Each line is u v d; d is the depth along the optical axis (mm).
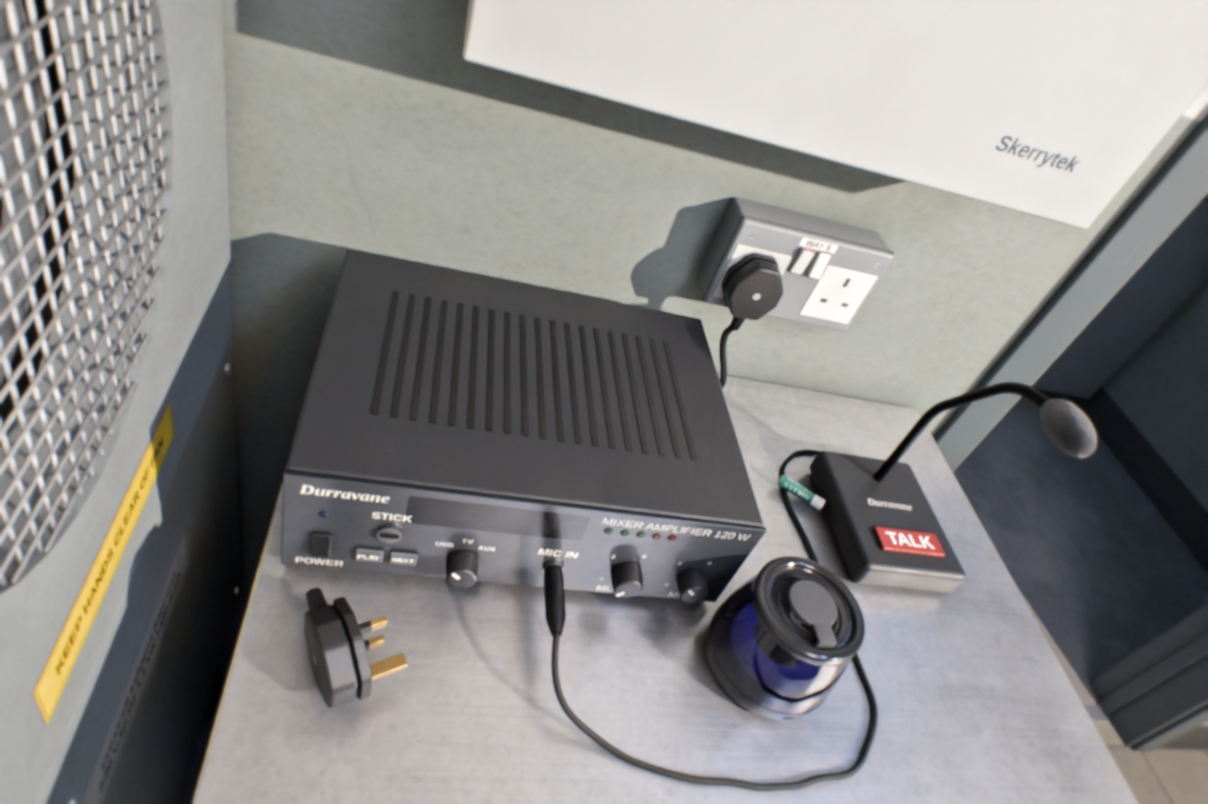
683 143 602
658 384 571
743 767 473
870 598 610
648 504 478
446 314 554
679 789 451
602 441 507
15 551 317
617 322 614
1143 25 449
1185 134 638
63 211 458
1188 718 1587
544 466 475
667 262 679
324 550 456
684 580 510
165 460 510
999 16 438
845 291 668
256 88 543
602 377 556
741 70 446
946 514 718
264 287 658
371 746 417
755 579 490
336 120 564
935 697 557
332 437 441
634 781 446
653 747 465
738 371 781
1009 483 2304
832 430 761
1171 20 449
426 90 555
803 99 461
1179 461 2403
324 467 424
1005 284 733
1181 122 630
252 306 670
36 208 411
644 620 530
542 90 563
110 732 482
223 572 780
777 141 479
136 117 374
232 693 415
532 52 428
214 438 644
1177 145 645
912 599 623
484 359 531
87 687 427
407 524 453
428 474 443
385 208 617
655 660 509
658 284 695
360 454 438
